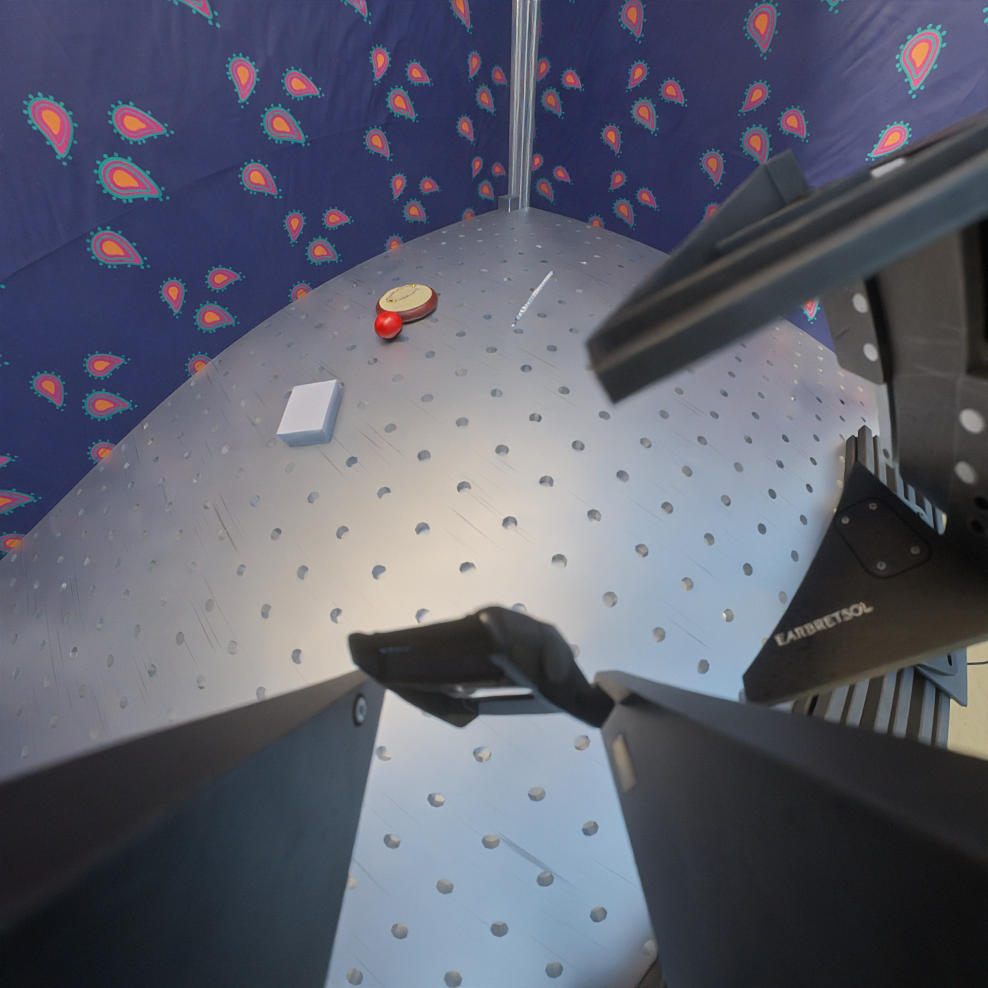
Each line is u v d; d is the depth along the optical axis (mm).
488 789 176
